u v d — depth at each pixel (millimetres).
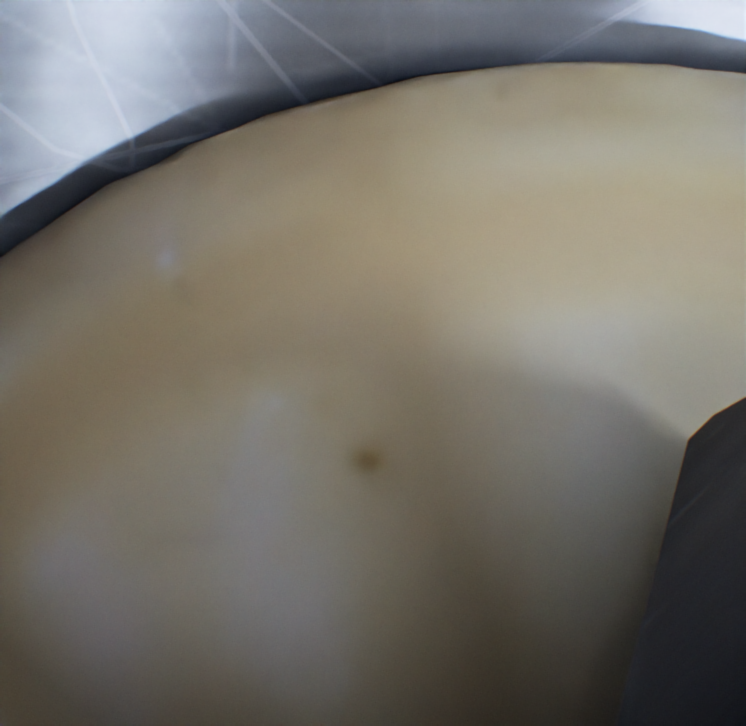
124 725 93
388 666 89
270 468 94
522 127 97
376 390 94
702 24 101
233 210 97
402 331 95
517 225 96
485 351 94
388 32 99
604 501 91
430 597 90
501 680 87
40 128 99
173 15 97
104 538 96
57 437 98
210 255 96
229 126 100
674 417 94
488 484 92
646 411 94
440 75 99
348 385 94
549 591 89
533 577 90
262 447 94
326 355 95
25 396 98
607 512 91
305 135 98
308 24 98
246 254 96
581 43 100
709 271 97
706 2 100
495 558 90
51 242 100
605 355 94
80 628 96
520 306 95
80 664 95
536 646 88
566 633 88
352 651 89
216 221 97
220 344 96
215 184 97
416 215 95
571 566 90
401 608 90
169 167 99
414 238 95
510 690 87
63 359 98
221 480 94
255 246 96
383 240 95
